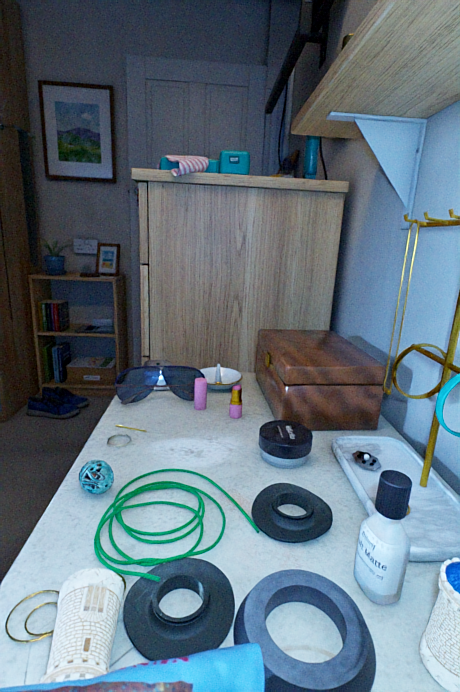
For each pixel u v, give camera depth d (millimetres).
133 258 2406
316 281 856
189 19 2164
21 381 2234
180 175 751
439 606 241
